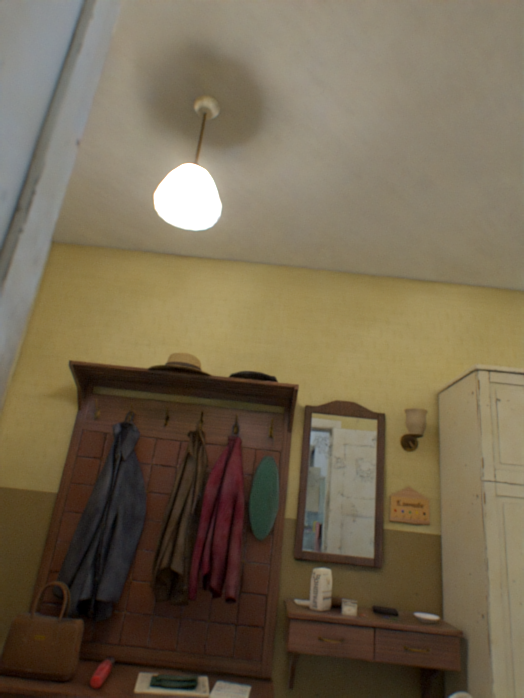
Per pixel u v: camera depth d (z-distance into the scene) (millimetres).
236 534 2040
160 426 2439
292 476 2394
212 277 2764
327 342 2644
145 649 2103
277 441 2428
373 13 1364
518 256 2455
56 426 2450
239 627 2144
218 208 1580
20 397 2497
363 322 2690
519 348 2660
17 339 440
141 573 2208
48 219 474
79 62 479
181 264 2788
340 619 1907
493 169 1893
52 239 2790
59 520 2275
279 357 2607
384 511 2348
